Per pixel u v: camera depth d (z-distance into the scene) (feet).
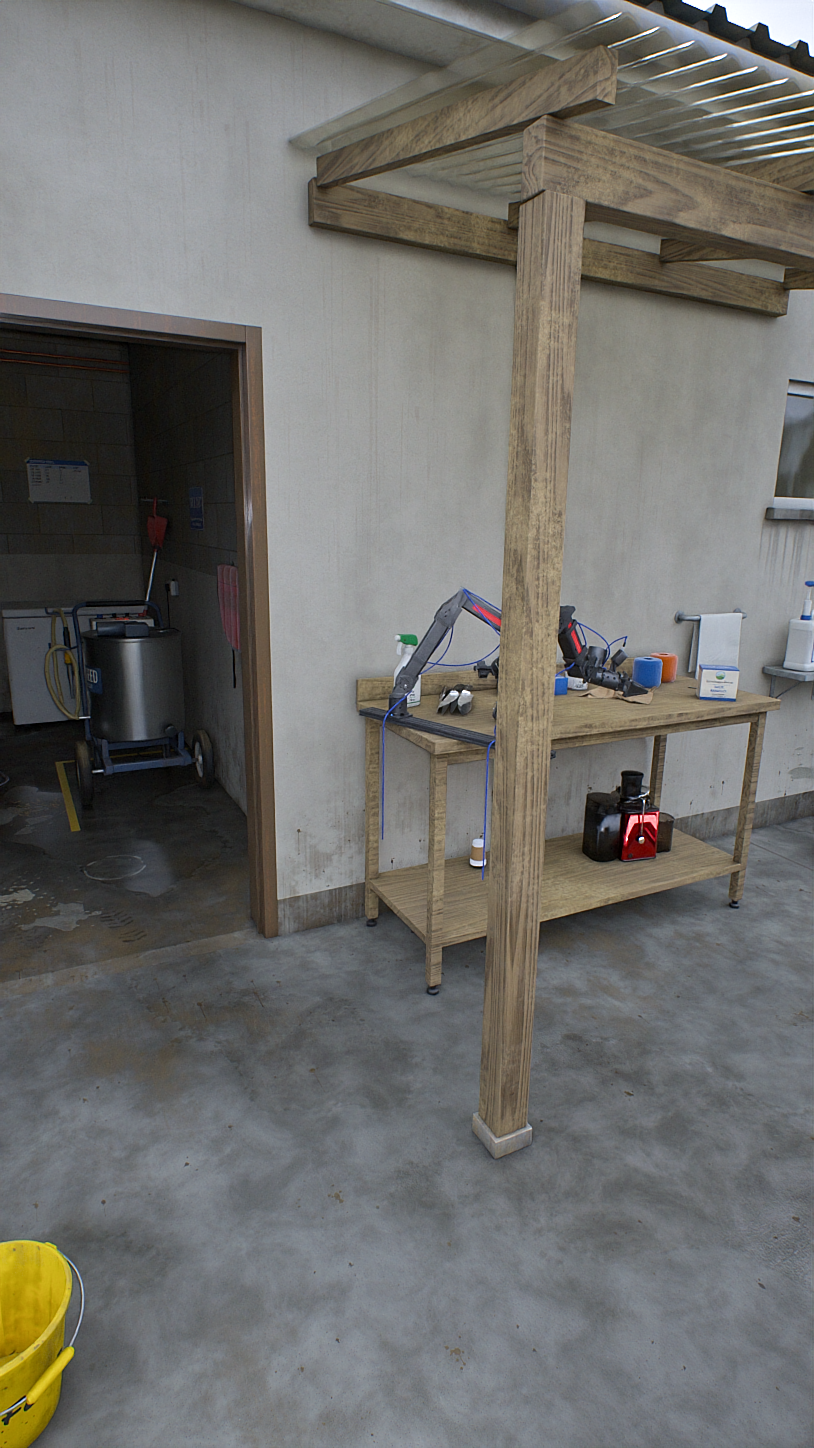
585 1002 8.493
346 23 7.508
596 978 8.945
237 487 8.757
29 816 13.341
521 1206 5.949
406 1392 4.666
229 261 7.712
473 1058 7.573
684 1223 5.833
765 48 9.010
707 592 11.675
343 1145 6.491
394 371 8.725
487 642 10.106
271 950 9.382
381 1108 6.907
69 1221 5.744
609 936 9.859
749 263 10.627
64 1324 4.541
